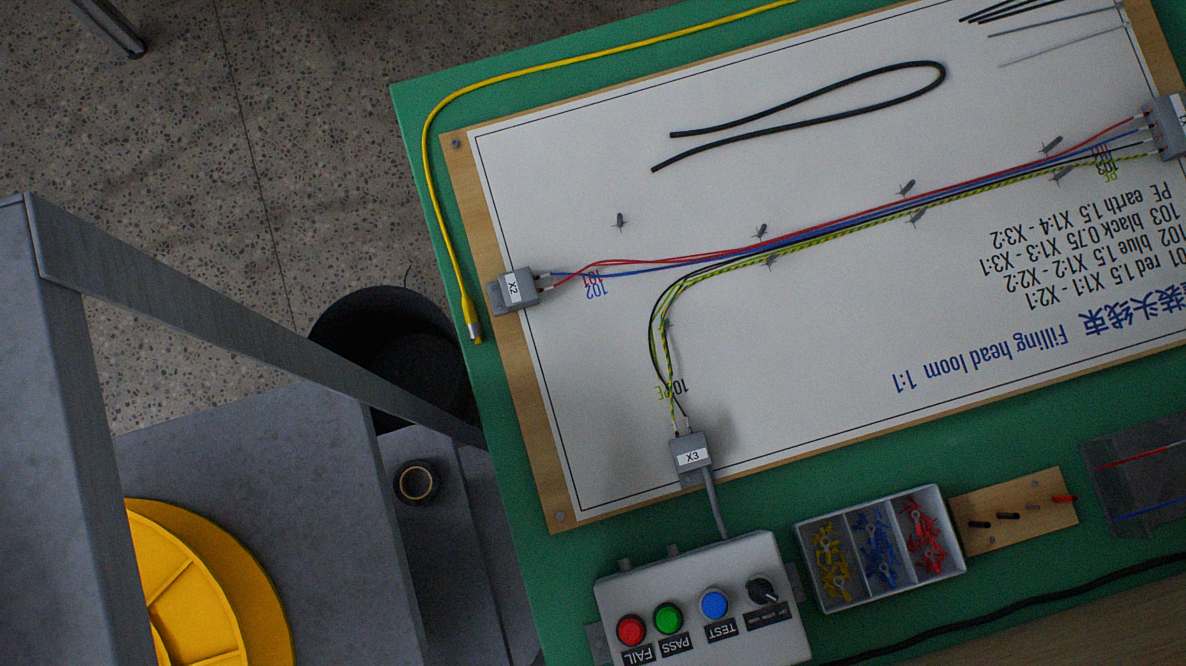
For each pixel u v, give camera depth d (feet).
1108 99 3.282
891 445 3.152
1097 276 3.184
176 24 6.199
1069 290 3.176
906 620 3.064
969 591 3.079
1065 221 3.214
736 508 3.119
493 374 3.189
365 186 6.028
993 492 3.105
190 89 6.128
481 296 3.232
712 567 2.851
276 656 2.453
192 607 2.204
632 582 2.843
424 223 5.990
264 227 5.985
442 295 5.917
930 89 3.273
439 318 5.290
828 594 3.069
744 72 3.298
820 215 3.217
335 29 6.194
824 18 3.391
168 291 1.504
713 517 3.114
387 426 5.777
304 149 6.066
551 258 3.193
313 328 4.956
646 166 3.245
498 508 5.385
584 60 3.367
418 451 3.998
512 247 3.199
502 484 3.131
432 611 3.895
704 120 3.271
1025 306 3.168
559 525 3.054
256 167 6.047
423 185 3.294
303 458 2.557
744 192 3.230
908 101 3.281
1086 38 3.317
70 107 6.109
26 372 1.136
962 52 3.309
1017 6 3.333
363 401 2.586
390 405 2.916
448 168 3.244
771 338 3.150
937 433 3.159
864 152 3.252
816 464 3.142
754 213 3.218
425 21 6.204
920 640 3.034
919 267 3.188
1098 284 3.179
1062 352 3.143
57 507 1.111
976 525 3.018
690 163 3.246
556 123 3.269
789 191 3.231
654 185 3.234
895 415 3.110
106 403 5.809
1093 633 2.702
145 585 2.212
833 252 3.197
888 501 3.052
